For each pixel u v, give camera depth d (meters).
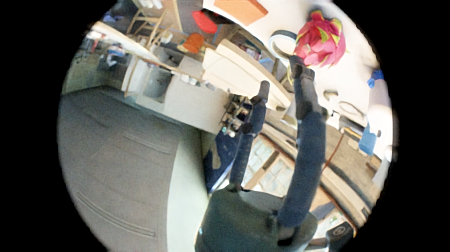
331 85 0.149
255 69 0.381
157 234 0.719
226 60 0.417
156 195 1.425
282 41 0.148
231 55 0.353
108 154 1.224
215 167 3.390
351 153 0.467
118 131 1.978
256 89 0.667
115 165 1.216
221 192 0.074
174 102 3.261
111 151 1.353
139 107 4.059
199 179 3.324
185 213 1.603
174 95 3.151
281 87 0.442
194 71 2.980
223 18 0.530
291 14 0.057
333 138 0.766
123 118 2.577
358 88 0.061
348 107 0.136
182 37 1.349
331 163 0.699
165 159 2.488
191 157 3.885
